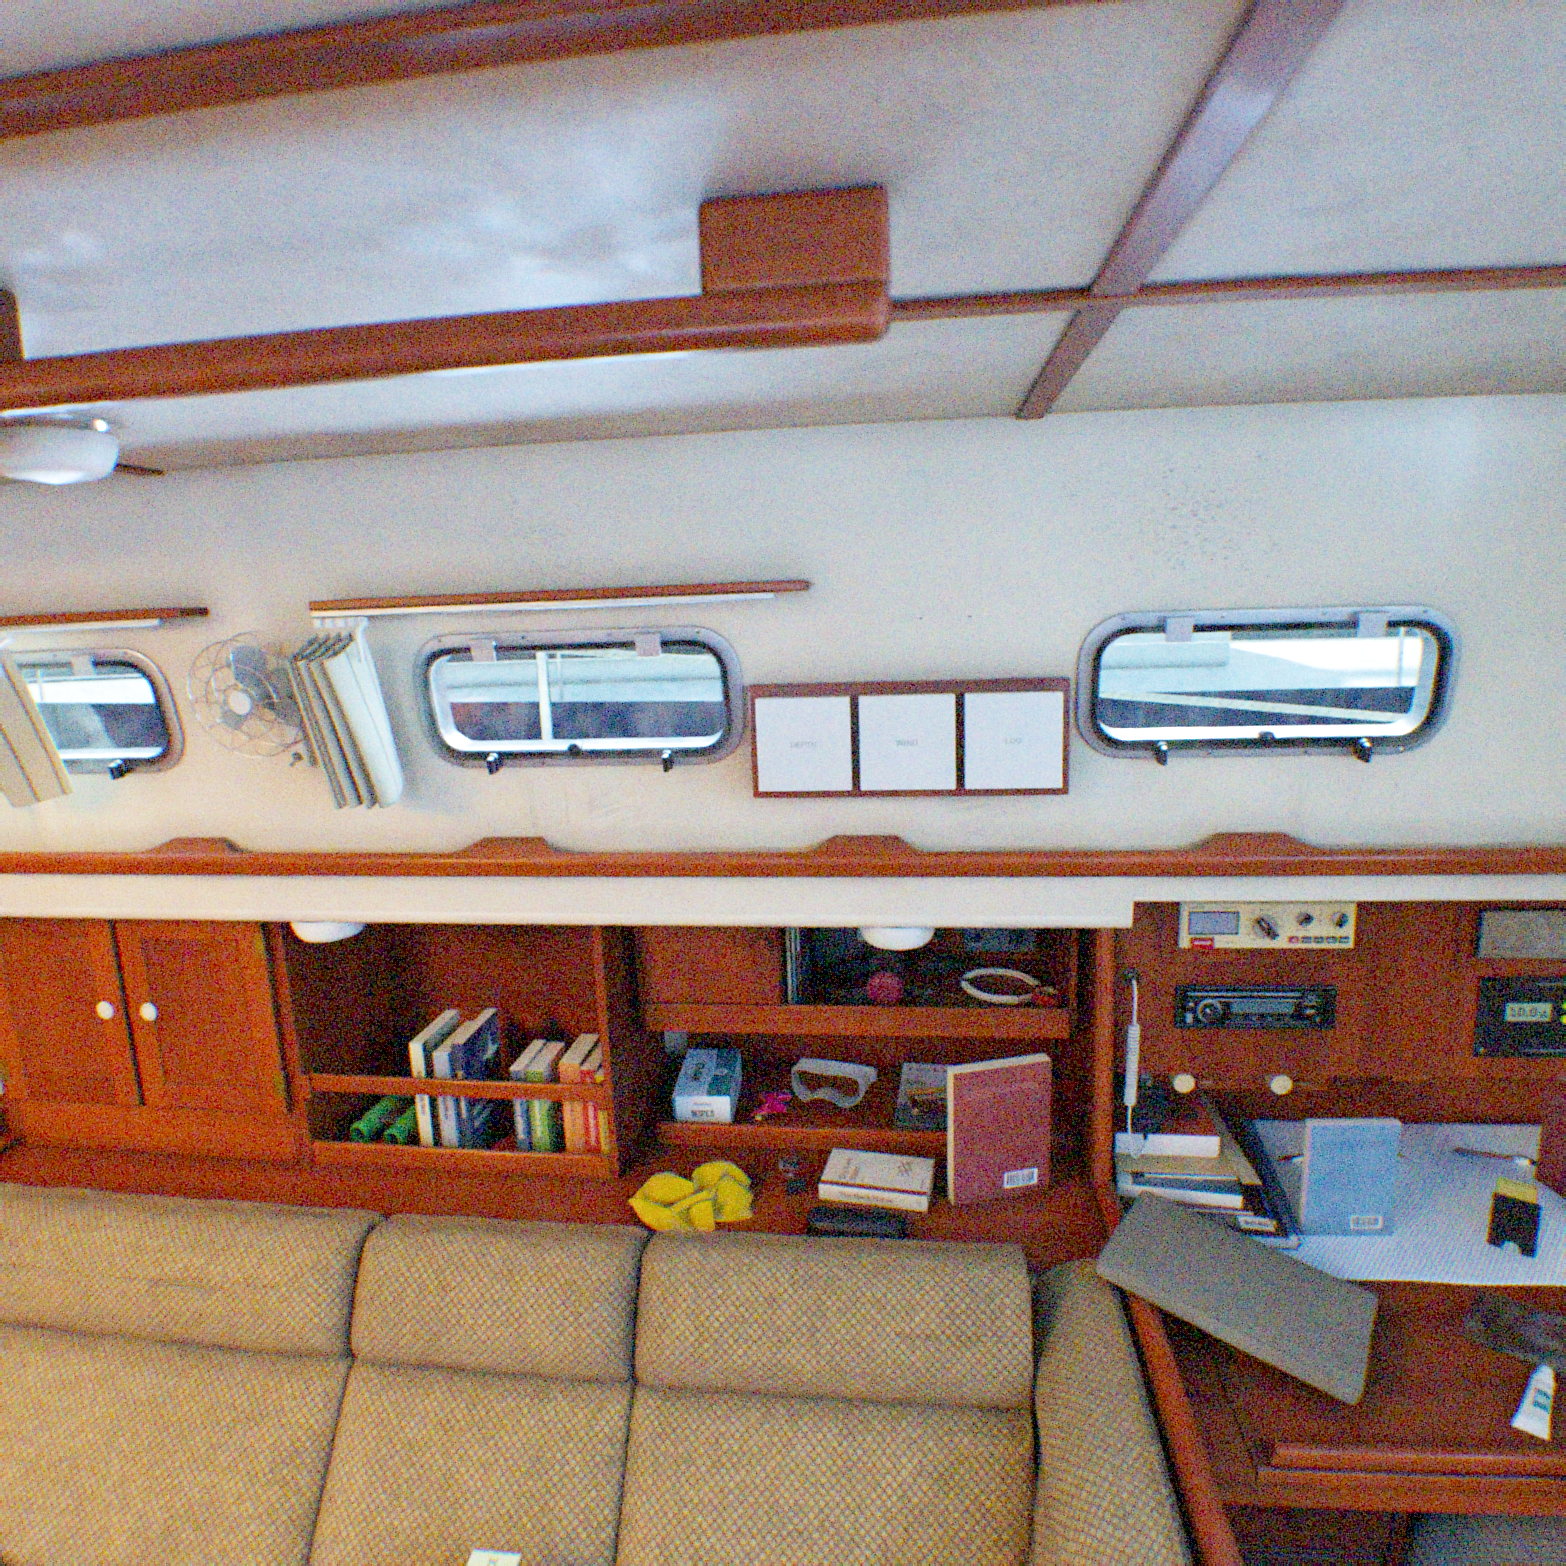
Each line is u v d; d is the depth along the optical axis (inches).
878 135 17.26
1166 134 17.45
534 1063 69.42
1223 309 28.77
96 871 58.47
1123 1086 71.18
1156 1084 64.86
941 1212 62.08
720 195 19.64
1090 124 17.02
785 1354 52.35
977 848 53.54
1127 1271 52.43
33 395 22.20
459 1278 55.73
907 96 15.90
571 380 35.26
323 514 50.93
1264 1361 50.50
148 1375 56.97
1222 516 45.92
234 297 24.36
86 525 52.68
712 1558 49.20
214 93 14.26
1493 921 58.31
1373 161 18.64
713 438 47.33
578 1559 50.00
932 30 13.99
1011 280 25.66
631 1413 54.13
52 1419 55.93
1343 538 45.62
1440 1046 60.67
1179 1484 42.19
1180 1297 50.89
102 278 22.41
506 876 55.34
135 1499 53.27
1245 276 25.70
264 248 21.23
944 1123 71.42
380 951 79.67
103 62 13.61
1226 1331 49.36
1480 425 43.18
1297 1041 61.76
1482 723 47.94
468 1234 58.05
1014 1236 59.40
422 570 51.43
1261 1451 45.02
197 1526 52.24
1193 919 60.58
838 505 47.80
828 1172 65.10
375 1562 50.61
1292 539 45.92
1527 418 42.83
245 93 14.32
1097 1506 41.50
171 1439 54.74
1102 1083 62.19
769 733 49.68
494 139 16.83
